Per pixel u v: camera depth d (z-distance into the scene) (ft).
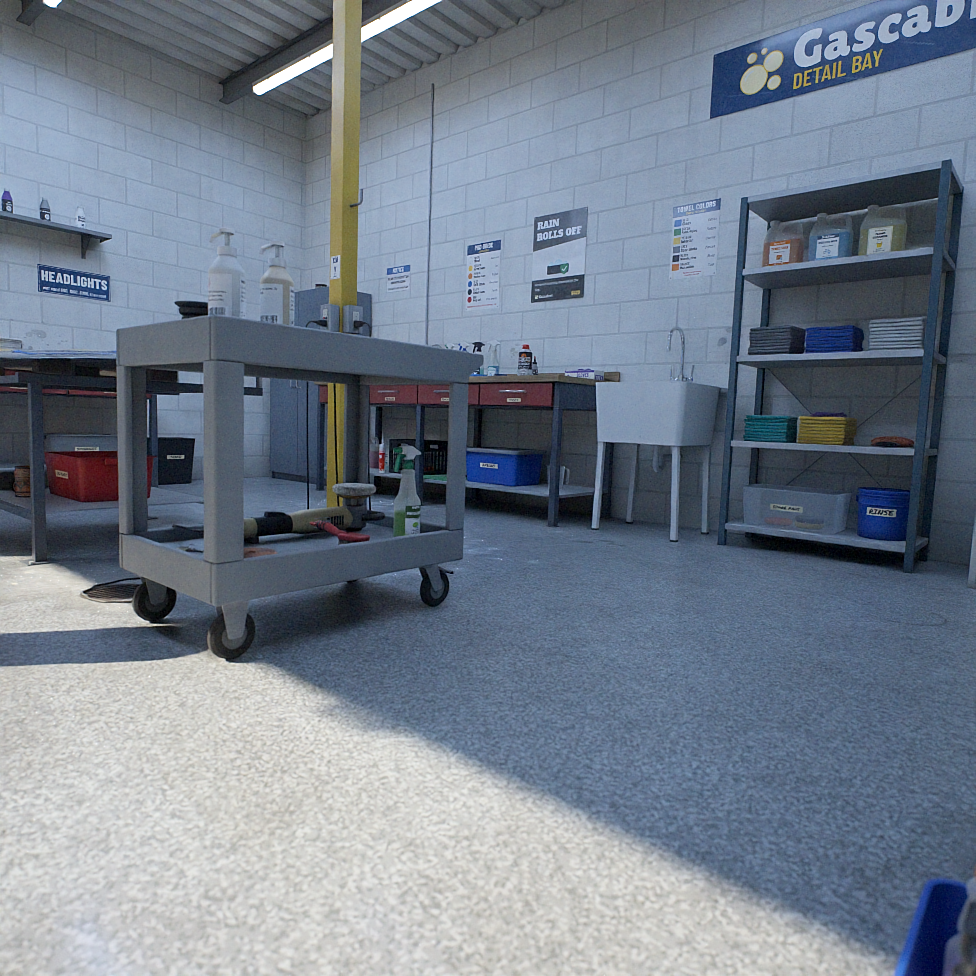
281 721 4.520
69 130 16.716
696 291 13.562
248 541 6.792
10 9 15.620
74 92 16.726
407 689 5.126
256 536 6.824
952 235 10.643
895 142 11.233
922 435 9.901
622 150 14.470
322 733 4.371
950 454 10.948
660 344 14.119
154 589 6.481
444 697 5.003
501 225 16.694
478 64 16.922
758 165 12.670
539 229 15.947
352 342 6.045
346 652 5.879
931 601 8.435
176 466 18.531
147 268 18.376
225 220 19.896
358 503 8.463
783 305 12.501
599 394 12.830
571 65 15.184
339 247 9.945
